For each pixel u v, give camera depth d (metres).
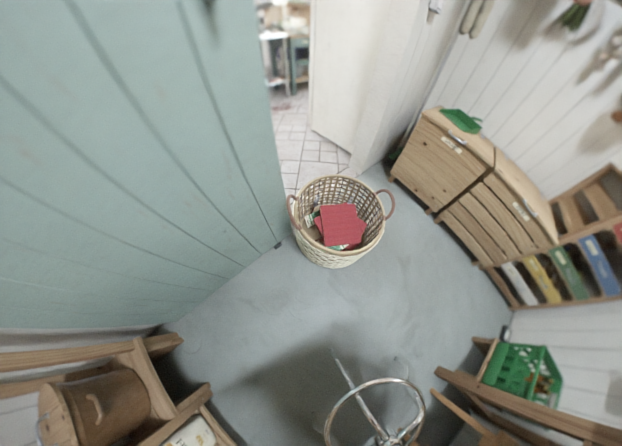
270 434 0.423
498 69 0.325
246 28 0.128
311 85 0.981
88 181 0.113
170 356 0.559
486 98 0.482
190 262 0.448
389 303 0.750
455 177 0.663
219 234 0.471
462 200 0.694
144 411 0.211
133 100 0.108
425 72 0.577
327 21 0.505
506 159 0.509
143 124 0.140
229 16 0.102
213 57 0.139
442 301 0.737
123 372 0.256
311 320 0.717
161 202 0.251
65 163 0.073
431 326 0.677
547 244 0.325
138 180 0.186
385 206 1.024
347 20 0.448
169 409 0.262
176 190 0.264
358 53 0.573
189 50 0.111
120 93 0.089
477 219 0.659
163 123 0.163
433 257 0.864
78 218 0.119
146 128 0.147
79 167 0.093
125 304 0.301
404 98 0.685
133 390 0.228
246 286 0.780
